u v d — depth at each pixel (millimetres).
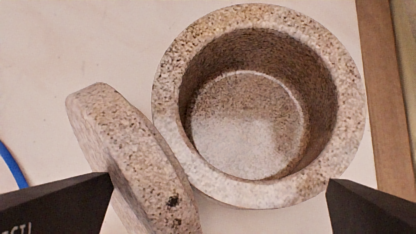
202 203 204
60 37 227
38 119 215
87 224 127
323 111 176
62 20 230
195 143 199
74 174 207
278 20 164
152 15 231
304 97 200
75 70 222
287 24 164
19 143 211
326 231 200
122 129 124
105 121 125
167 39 227
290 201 146
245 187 147
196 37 162
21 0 233
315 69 172
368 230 98
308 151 187
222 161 197
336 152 150
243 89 207
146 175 120
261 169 196
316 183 147
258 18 165
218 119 202
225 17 165
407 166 211
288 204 145
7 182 206
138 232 157
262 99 205
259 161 197
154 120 153
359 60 224
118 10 232
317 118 186
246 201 146
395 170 210
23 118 215
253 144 199
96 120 126
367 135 213
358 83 157
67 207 111
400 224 79
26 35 228
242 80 208
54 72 222
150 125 141
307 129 200
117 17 231
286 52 180
